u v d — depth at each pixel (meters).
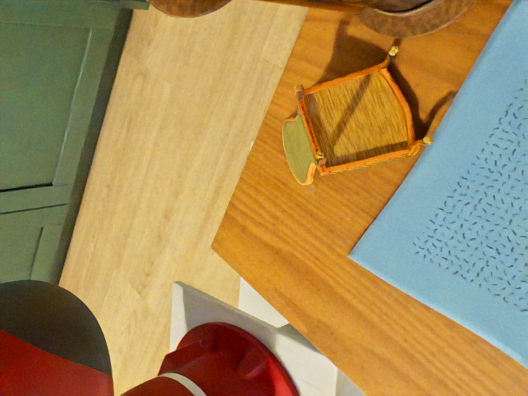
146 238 1.305
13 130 1.193
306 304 0.352
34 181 1.300
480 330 0.269
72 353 0.364
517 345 0.257
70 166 1.327
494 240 0.263
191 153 1.166
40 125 1.226
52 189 1.334
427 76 0.285
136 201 1.325
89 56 1.192
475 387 0.277
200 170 1.149
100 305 1.478
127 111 1.327
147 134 1.275
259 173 0.374
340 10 0.286
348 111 0.298
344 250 0.329
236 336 0.653
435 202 0.281
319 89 0.303
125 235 1.369
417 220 0.289
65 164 1.315
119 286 1.404
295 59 0.346
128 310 1.381
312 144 0.296
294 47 0.346
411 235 0.292
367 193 0.315
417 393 0.300
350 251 0.326
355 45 0.314
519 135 0.252
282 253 0.364
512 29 0.249
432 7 0.268
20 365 0.325
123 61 1.325
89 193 1.481
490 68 0.257
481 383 0.275
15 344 0.332
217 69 1.092
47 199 1.341
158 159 1.251
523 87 0.248
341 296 0.332
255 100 1.024
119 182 1.372
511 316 0.258
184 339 0.725
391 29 0.285
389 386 0.313
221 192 1.107
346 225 0.326
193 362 0.657
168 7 0.201
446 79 0.278
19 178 1.271
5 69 1.107
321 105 0.302
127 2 1.199
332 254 0.335
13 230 1.333
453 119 0.272
